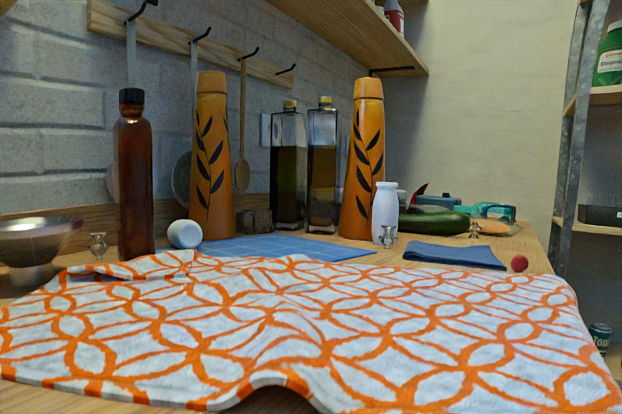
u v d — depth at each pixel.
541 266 0.473
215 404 0.162
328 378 0.177
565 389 0.163
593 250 1.099
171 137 0.644
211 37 0.670
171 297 0.308
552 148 1.115
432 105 1.328
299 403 0.172
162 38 0.560
